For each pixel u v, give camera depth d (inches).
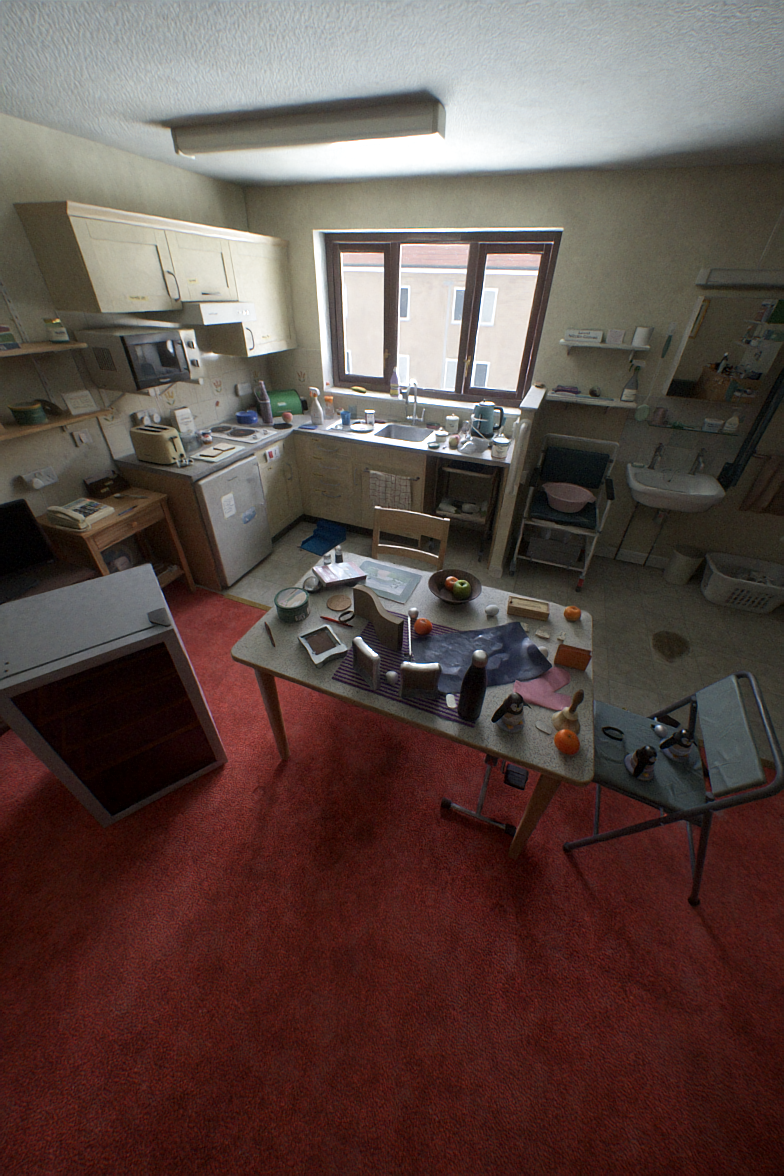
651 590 116.51
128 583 59.20
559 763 43.11
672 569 117.93
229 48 45.43
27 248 73.23
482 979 49.89
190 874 57.86
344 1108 41.79
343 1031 46.10
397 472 116.41
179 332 88.41
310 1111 41.58
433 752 74.08
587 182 87.47
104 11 39.82
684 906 56.42
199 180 100.34
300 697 83.11
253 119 65.09
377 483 117.98
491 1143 40.32
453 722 46.82
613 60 45.22
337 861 59.67
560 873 59.22
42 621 52.22
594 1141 40.59
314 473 127.44
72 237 69.49
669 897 57.22
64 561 83.64
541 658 53.49
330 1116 41.37
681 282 90.45
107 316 87.90
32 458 81.49
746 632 102.99
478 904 55.96
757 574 110.61
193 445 106.44
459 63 46.87
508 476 102.45
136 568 62.31
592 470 114.24
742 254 84.82
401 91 54.07
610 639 99.52
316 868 58.88
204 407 117.57
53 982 48.65
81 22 41.68
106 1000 47.56
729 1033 46.80
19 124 68.52
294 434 122.36
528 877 58.70
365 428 122.80
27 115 66.61
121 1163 38.84
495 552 115.79
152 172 89.81
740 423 98.16
